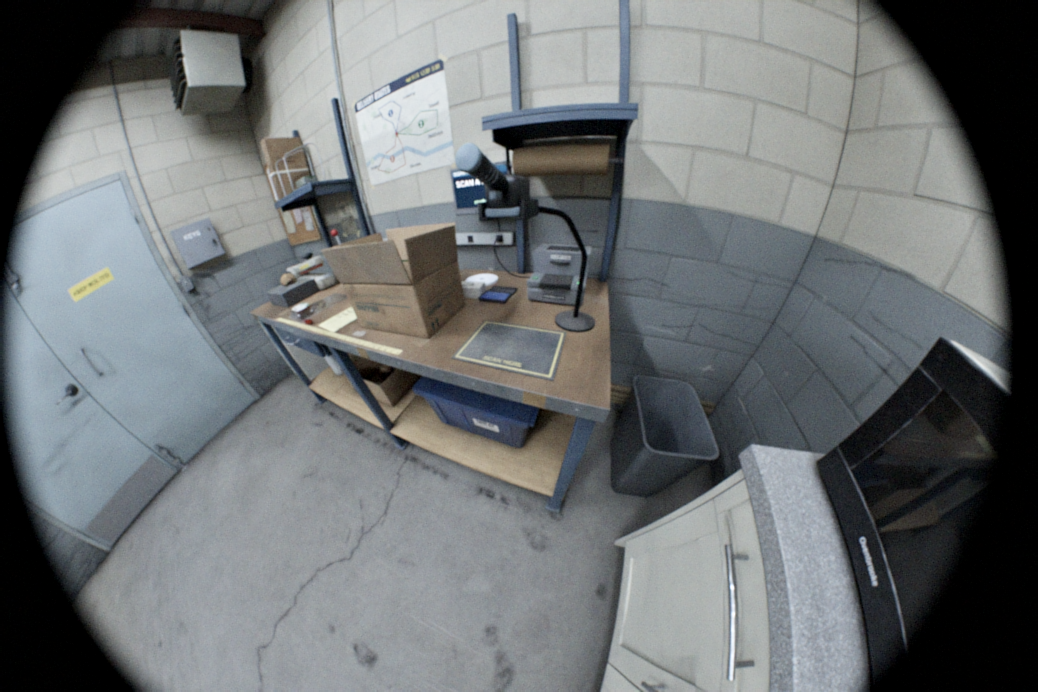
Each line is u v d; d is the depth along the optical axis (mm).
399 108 743
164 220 659
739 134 436
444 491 1036
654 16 308
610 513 900
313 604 551
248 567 584
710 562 274
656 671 216
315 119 852
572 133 610
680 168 590
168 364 844
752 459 247
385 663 429
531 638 535
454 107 701
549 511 939
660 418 1024
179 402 921
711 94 402
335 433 1315
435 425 1147
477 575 733
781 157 405
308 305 829
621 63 430
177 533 546
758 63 266
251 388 1492
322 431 1323
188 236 818
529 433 1085
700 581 277
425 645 506
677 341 976
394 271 489
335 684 319
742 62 290
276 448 1181
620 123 474
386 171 961
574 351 531
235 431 1254
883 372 229
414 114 750
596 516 898
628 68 433
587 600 627
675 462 658
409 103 721
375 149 899
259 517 803
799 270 563
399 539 840
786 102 293
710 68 351
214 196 929
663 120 519
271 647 348
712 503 341
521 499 994
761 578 164
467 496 1015
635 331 1033
